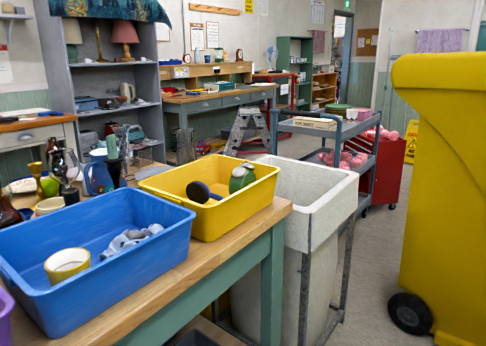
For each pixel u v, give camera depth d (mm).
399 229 2573
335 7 6907
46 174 2798
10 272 559
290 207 1062
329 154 2616
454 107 1293
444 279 1479
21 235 720
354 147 2999
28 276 716
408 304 1586
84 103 2851
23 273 725
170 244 711
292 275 1283
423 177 1448
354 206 1446
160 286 686
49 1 2323
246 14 4696
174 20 3730
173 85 3878
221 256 810
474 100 1243
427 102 1356
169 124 3935
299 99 6208
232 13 4433
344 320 1715
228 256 834
